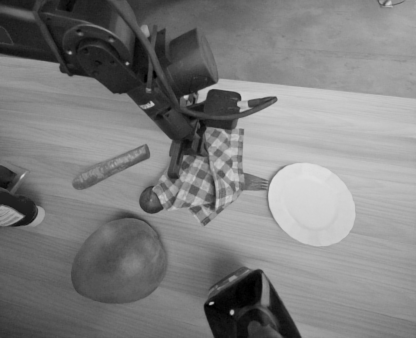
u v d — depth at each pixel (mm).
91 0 187
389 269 381
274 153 496
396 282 372
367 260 390
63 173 507
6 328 378
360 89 1688
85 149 533
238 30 2102
